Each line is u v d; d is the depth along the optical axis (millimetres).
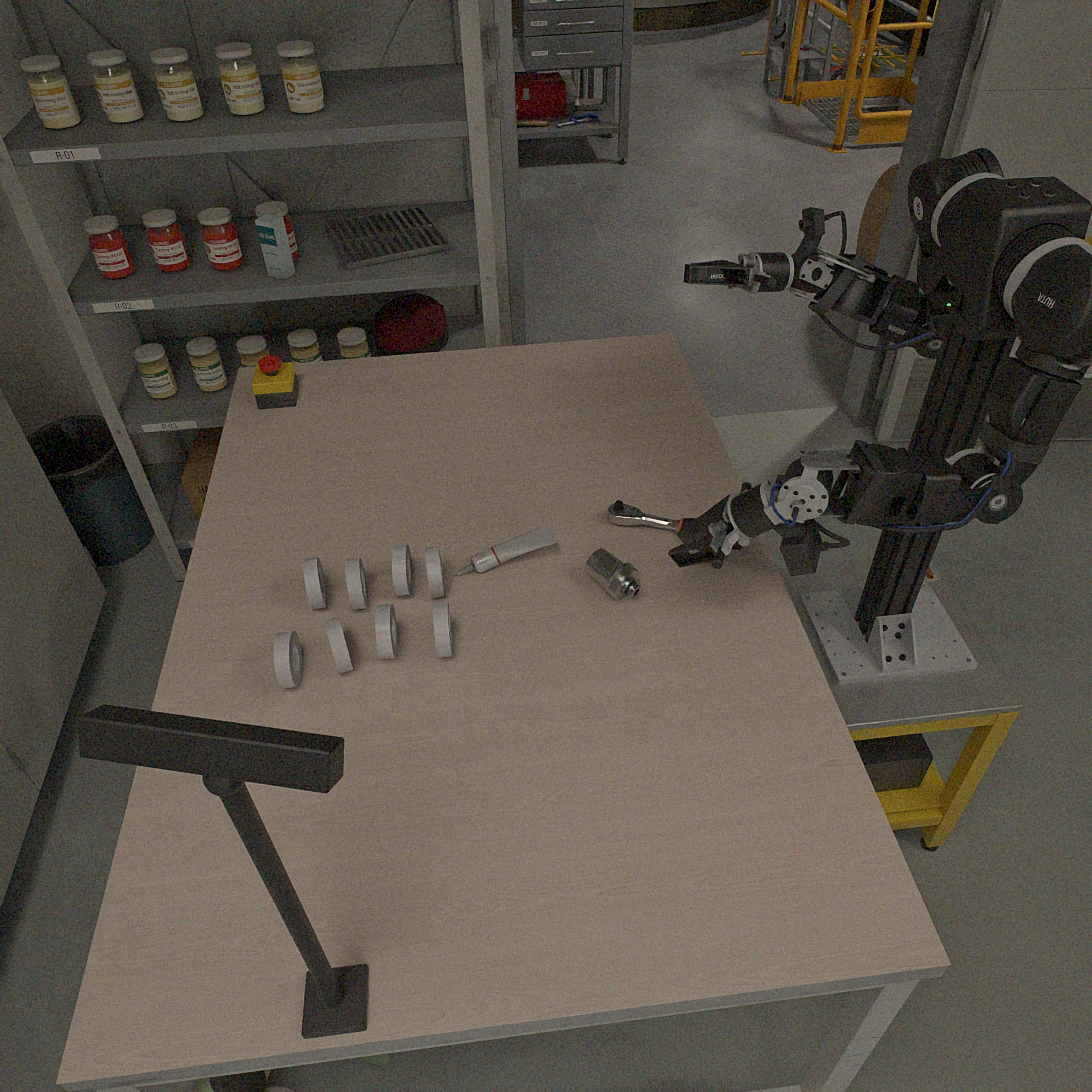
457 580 1289
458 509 1404
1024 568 2318
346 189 2106
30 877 1757
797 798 1019
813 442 2735
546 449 1514
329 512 1406
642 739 1083
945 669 1476
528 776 1049
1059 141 2107
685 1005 873
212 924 928
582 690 1139
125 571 2387
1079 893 1685
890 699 1444
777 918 919
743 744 1074
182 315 2270
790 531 1081
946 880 1710
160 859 982
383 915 931
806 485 1018
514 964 891
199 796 1039
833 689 1461
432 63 1945
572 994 869
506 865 968
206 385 2082
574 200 4133
